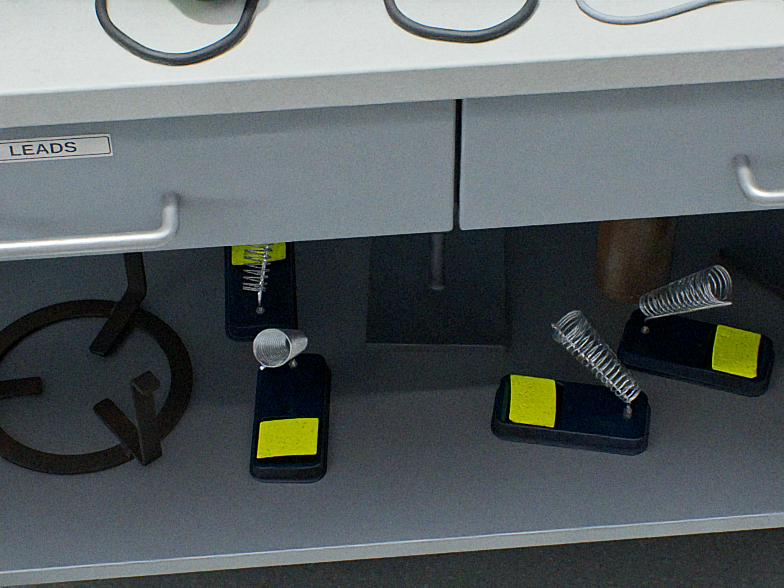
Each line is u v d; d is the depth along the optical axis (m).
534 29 1.212
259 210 1.291
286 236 1.311
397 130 1.249
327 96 1.201
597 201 1.312
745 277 1.806
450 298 1.777
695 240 1.838
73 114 1.195
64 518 1.628
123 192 1.268
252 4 1.220
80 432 1.689
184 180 1.265
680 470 1.657
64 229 1.289
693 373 1.716
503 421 1.673
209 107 1.200
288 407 1.685
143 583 1.967
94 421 1.697
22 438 1.686
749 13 1.221
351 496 1.641
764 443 1.675
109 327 1.758
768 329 1.762
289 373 1.711
